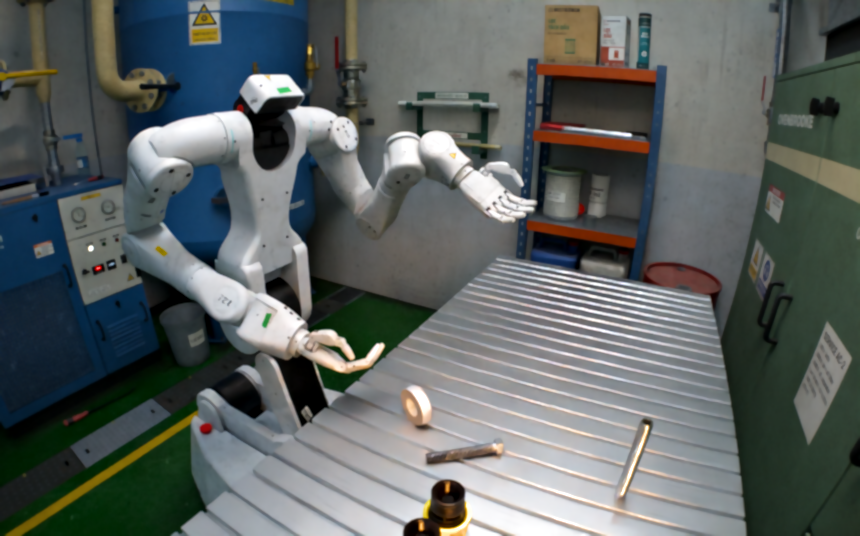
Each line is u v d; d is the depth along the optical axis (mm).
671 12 1622
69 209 1553
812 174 839
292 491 601
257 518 546
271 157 875
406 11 2231
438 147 909
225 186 876
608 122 1934
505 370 922
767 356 971
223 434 1172
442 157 903
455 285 2657
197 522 524
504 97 2142
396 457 682
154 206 753
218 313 752
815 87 834
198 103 1817
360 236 2903
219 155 753
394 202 1050
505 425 758
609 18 1547
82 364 1731
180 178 709
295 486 611
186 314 2186
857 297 562
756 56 1503
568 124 1872
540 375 902
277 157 891
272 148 870
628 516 558
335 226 2987
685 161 1812
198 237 2042
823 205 760
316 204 3011
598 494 596
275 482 615
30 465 1296
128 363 1925
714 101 1661
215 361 2152
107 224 1733
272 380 1033
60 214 1520
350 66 2229
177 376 1997
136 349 1960
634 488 600
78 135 1704
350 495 606
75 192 1565
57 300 1556
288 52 2046
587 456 680
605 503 578
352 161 1095
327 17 2483
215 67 1790
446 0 2104
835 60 709
